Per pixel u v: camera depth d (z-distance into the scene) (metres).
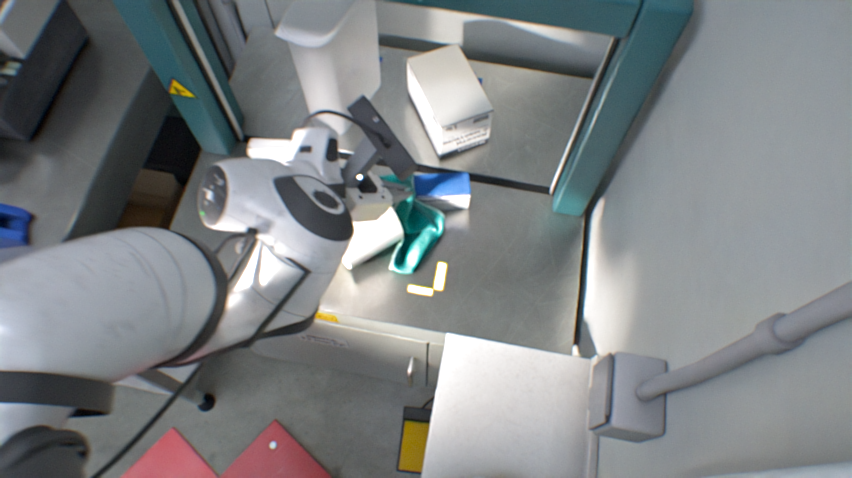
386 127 0.777
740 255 0.474
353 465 1.649
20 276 0.380
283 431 1.671
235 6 1.295
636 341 0.701
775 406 0.387
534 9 0.669
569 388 0.839
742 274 0.465
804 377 0.361
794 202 0.408
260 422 1.692
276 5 1.269
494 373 0.846
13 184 1.002
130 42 1.131
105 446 1.659
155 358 0.451
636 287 0.740
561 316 1.006
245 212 0.654
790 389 0.373
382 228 0.971
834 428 0.326
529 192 1.103
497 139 1.150
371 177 0.890
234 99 1.092
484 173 1.118
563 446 0.807
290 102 1.177
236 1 1.281
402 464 1.613
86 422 1.684
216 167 0.668
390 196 0.899
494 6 0.676
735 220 0.494
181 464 0.957
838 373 0.331
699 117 0.623
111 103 1.073
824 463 0.329
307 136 0.788
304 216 0.646
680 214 0.629
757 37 0.515
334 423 1.694
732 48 0.567
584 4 0.650
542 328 0.997
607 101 0.786
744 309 0.452
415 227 1.045
